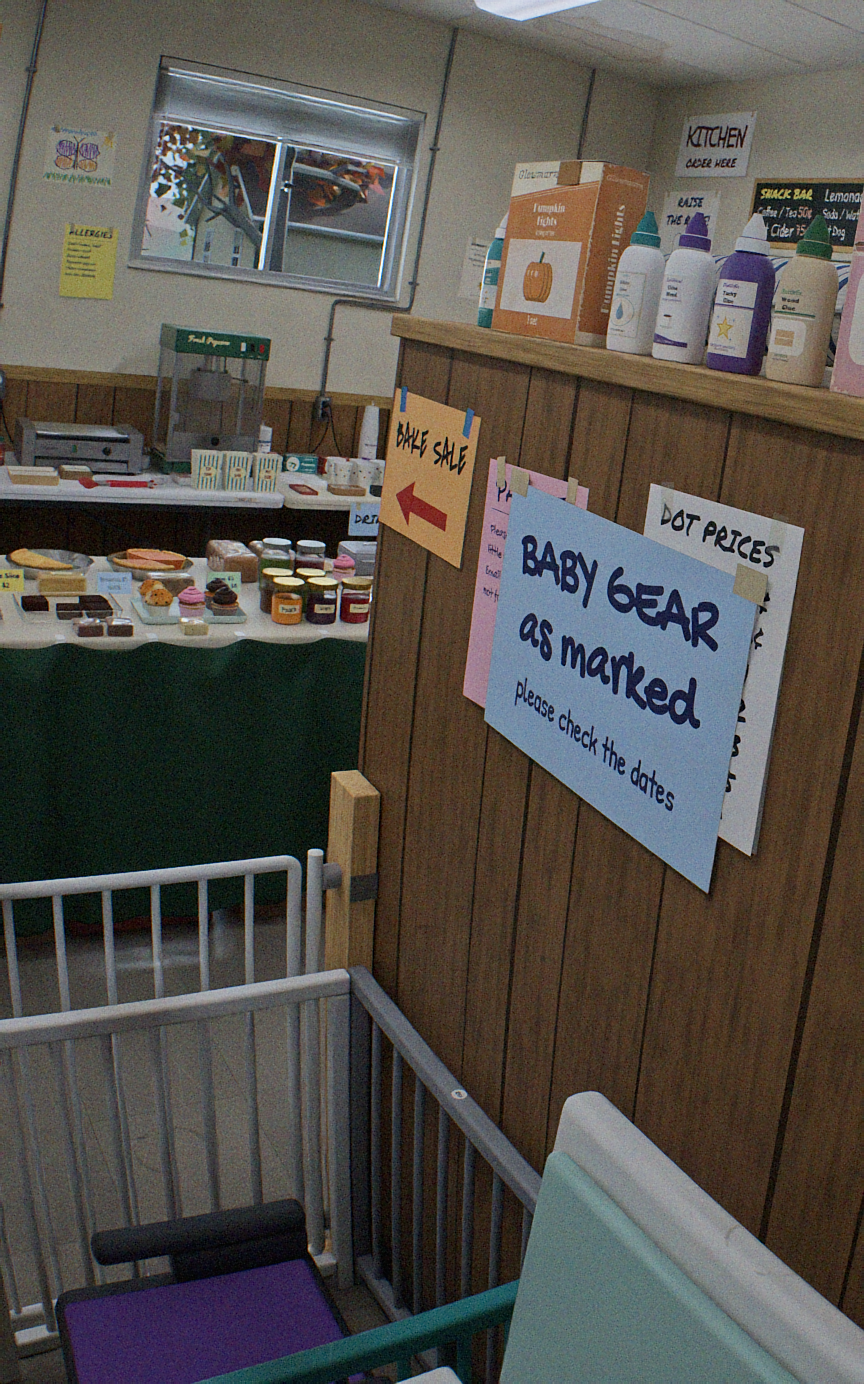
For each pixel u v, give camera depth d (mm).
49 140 3795
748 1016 972
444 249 5084
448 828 1377
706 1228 651
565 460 1188
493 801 1293
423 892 1433
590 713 1138
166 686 2299
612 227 1238
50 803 2164
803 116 4900
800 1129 924
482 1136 1239
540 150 5297
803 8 3941
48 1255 1427
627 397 1111
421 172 4919
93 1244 1148
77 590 2422
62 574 2411
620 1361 646
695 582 1021
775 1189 946
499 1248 1249
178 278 4289
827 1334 578
